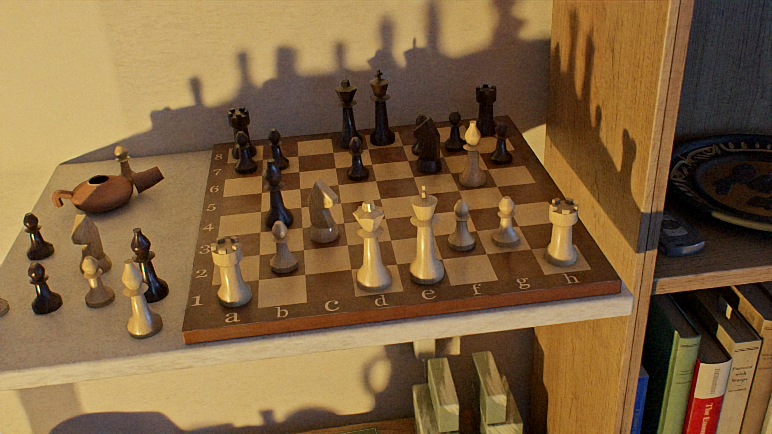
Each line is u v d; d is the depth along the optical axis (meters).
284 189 0.802
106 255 0.712
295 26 0.874
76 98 0.884
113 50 0.863
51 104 0.884
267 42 0.880
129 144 0.920
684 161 0.920
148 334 0.620
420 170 0.819
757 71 0.938
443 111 0.949
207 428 1.156
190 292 0.649
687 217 0.835
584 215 0.841
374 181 0.807
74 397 1.096
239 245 0.612
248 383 1.123
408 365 1.144
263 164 0.857
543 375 1.082
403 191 0.784
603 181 0.774
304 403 1.155
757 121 0.972
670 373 0.856
